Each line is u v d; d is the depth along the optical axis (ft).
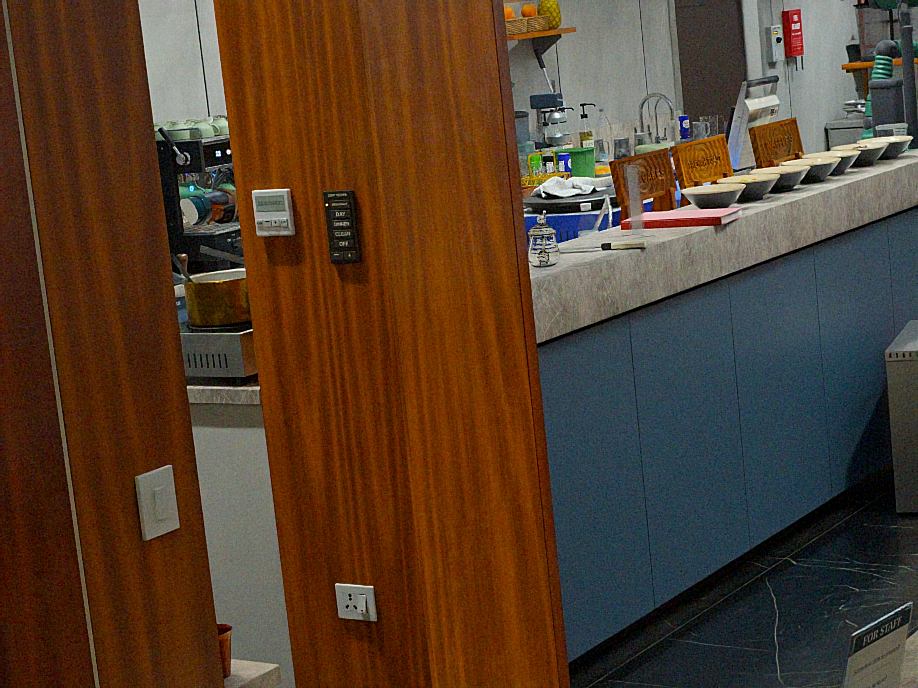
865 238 23.701
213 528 17.078
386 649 16.253
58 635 8.713
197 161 24.561
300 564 16.578
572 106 35.364
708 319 20.435
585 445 18.448
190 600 9.506
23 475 8.542
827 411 22.835
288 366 16.254
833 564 21.212
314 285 15.957
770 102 25.139
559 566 18.083
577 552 18.339
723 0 41.447
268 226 16.027
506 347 16.957
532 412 17.296
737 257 20.744
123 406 9.131
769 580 20.883
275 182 15.975
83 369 8.923
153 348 9.291
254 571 16.918
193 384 17.010
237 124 16.073
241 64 15.938
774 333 21.696
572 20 35.352
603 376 18.711
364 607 16.230
